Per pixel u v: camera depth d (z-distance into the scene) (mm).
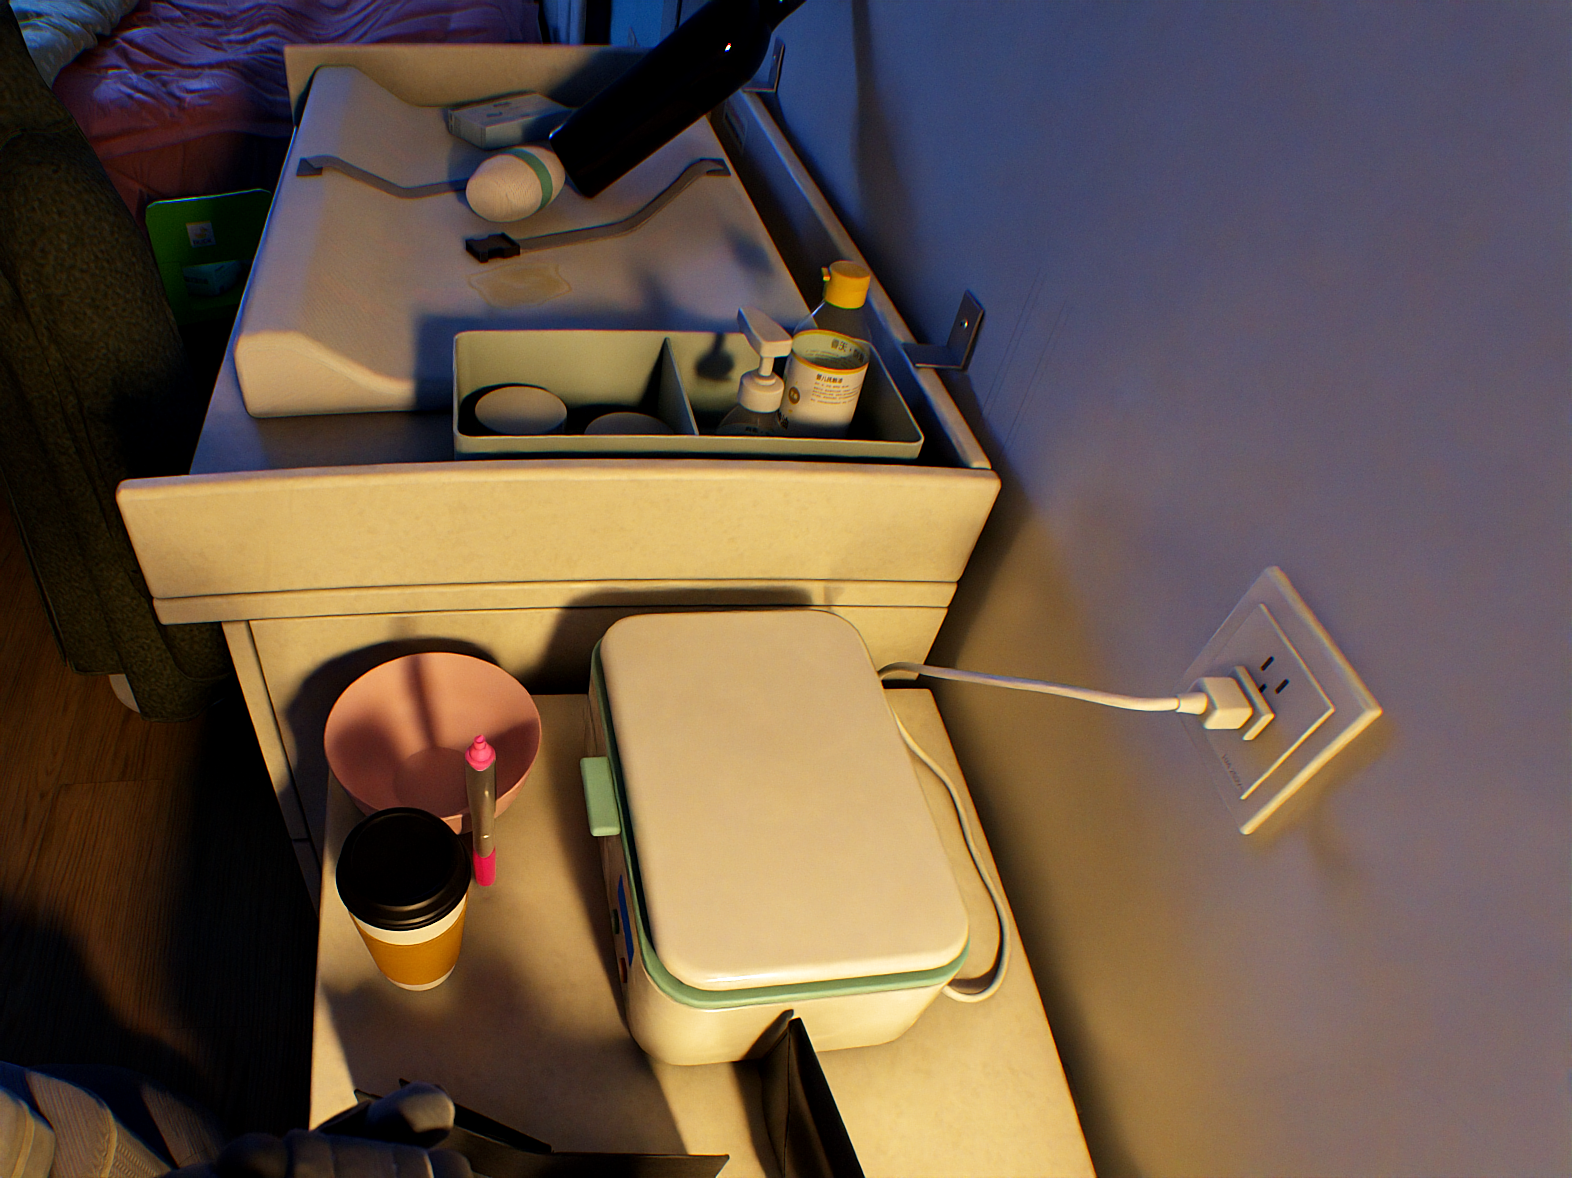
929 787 634
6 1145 742
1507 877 291
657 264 801
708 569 608
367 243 789
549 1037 531
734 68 784
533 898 578
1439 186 307
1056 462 533
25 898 1474
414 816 477
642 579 617
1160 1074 468
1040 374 539
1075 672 533
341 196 807
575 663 673
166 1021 1372
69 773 1612
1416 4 318
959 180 606
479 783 473
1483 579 294
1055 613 549
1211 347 402
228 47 2247
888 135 705
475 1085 514
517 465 542
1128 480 469
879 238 740
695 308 736
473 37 2063
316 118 902
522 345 639
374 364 691
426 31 2068
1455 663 304
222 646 1315
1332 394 344
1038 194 520
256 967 1426
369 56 1013
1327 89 344
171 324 1082
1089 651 518
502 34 2070
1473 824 300
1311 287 350
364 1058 520
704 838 479
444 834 472
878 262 747
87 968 1413
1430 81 312
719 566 606
